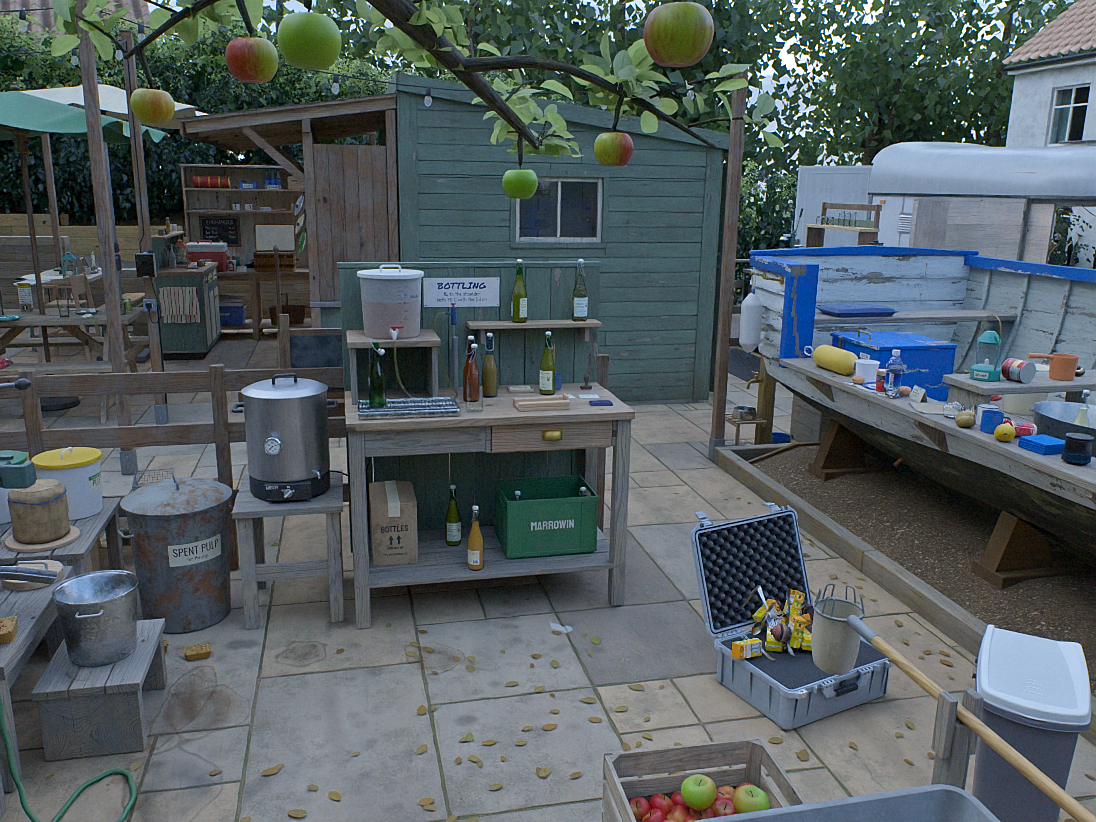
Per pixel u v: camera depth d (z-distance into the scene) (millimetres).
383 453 3511
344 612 3801
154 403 7319
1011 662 2316
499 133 1947
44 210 12562
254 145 9113
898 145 9644
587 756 2862
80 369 6486
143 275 6359
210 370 3948
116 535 3830
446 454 4139
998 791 2222
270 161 13673
